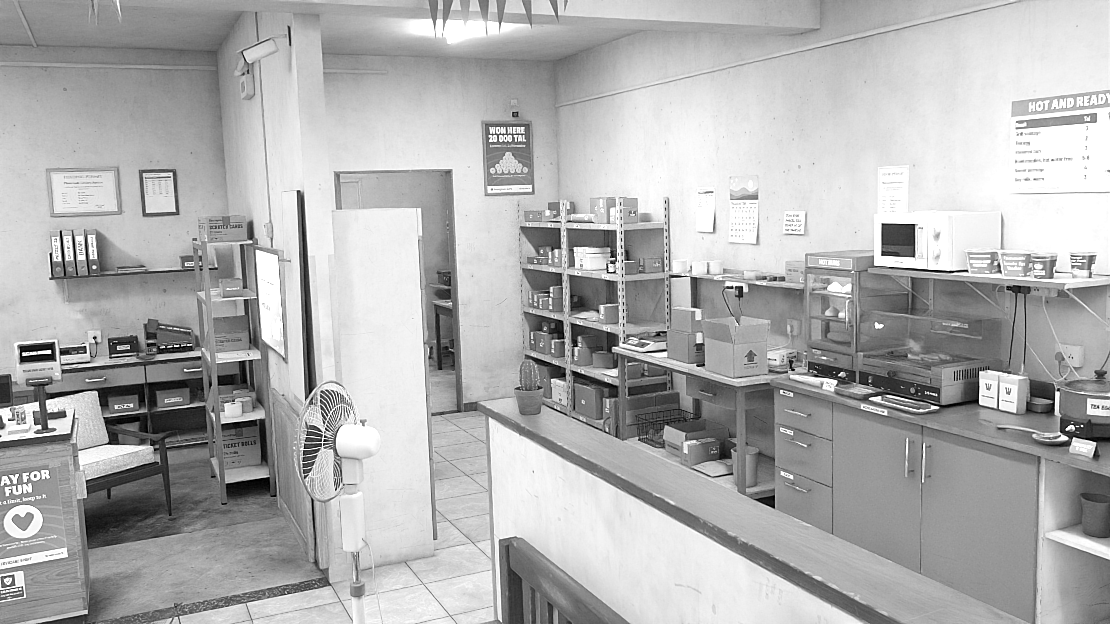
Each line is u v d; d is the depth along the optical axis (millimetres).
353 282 4636
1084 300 3936
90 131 6836
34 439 4029
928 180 4631
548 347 8063
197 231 7203
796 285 5254
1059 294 3871
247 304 6510
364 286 4660
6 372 6758
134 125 6953
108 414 6729
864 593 1508
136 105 6946
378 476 4782
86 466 5334
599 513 2334
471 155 8058
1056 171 3997
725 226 6190
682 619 2015
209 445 6493
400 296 4741
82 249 6620
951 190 4510
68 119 6771
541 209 8377
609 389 7305
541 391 2807
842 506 4508
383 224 4671
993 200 4300
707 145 6299
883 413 4186
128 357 6891
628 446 2428
